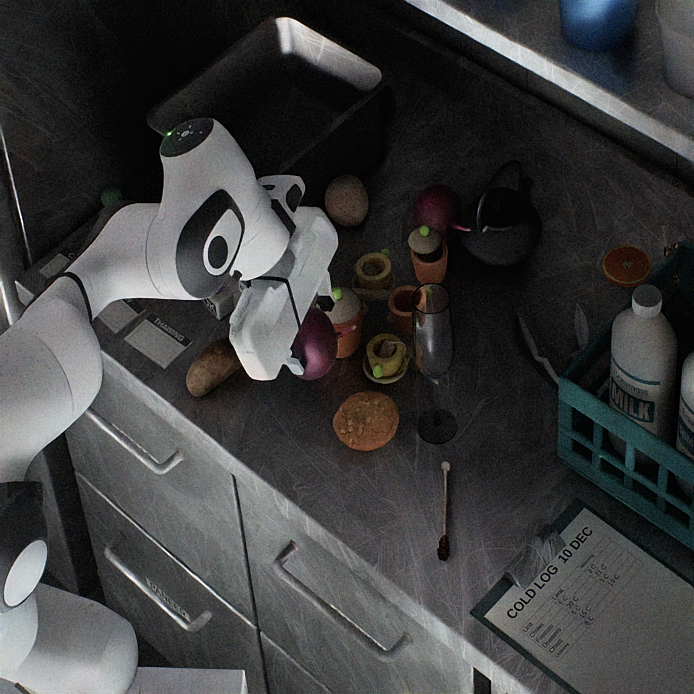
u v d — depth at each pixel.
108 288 1.998
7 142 2.599
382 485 2.386
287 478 2.407
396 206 2.748
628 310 2.242
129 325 2.625
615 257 2.626
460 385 2.493
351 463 2.416
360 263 2.616
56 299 1.851
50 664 2.001
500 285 2.617
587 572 2.255
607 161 2.703
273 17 2.839
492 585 2.262
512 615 2.221
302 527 2.390
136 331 2.611
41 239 2.739
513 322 2.565
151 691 2.412
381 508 2.360
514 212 2.611
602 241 2.660
